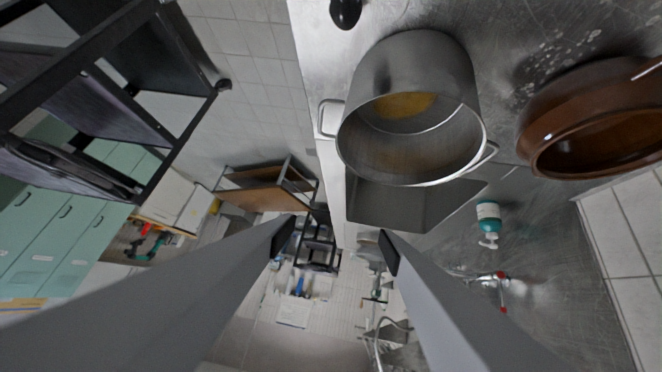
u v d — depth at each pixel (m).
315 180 2.707
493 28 0.310
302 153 2.224
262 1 1.067
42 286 1.903
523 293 0.612
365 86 0.305
